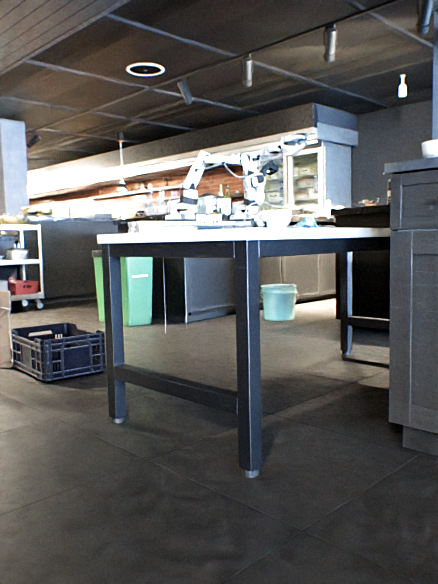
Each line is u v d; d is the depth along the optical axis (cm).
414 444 170.7
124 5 448.7
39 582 108.3
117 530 127.2
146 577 109.1
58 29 455.6
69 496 144.9
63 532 126.9
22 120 782.4
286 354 317.1
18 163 789.3
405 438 172.7
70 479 155.4
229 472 157.6
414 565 111.0
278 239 156.0
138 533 125.7
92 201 1340.0
